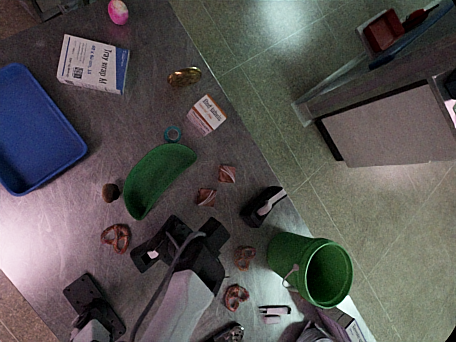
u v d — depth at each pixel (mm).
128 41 673
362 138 1662
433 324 2296
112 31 660
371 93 1371
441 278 2375
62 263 580
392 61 1190
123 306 617
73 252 589
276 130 1851
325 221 1939
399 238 2207
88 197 610
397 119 1391
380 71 1263
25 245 558
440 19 1456
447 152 1267
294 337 774
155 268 650
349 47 2185
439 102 1164
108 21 659
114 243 609
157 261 653
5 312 1219
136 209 643
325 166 1982
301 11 2030
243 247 727
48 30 608
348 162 1895
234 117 763
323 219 1934
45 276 566
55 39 612
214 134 736
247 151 769
